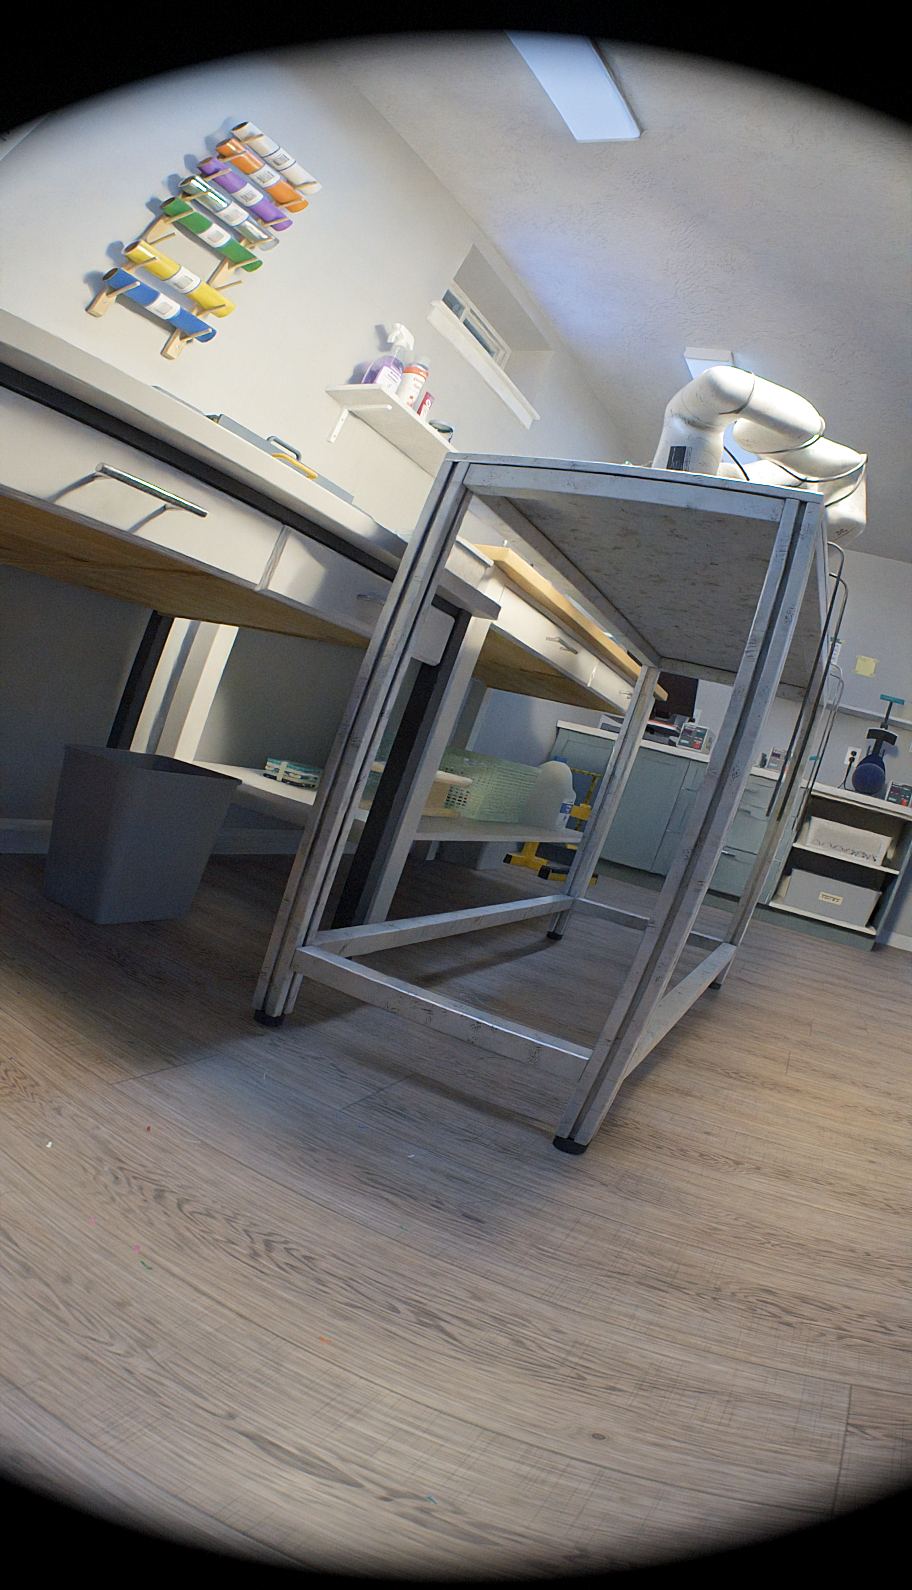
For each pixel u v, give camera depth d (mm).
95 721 1573
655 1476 312
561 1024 1349
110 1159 586
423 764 1444
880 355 2018
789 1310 543
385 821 1297
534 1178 760
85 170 858
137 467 640
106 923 1228
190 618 1479
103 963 1057
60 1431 255
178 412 614
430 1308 494
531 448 2750
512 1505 277
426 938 1341
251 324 1437
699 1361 459
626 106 1108
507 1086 1011
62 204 881
